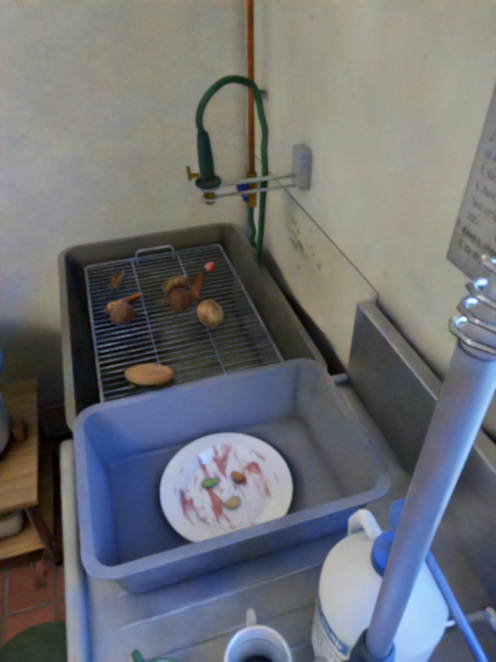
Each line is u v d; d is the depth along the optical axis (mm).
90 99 1444
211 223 1796
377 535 601
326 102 1065
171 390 924
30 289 1741
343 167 1051
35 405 1715
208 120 1577
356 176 1007
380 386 977
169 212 1723
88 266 1660
